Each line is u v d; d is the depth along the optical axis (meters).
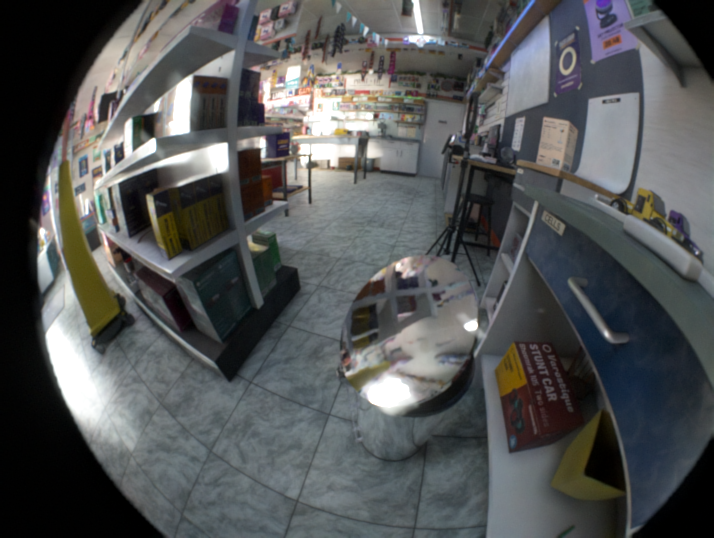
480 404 0.677
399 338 0.271
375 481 0.421
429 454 0.512
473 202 1.590
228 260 0.629
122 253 0.717
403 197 3.233
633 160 0.398
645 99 0.250
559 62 0.717
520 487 0.261
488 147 2.048
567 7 0.378
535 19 0.726
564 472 0.224
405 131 5.223
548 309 0.526
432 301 0.278
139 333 0.565
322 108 5.140
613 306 0.173
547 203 0.322
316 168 4.036
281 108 7.089
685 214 0.206
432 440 0.557
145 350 0.515
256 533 0.156
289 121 9.284
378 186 3.803
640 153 0.361
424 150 5.398
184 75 0.332
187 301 0.536
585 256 0.244
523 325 0.564
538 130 1.158
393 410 0.264
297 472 0.399
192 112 0.317
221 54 0.323
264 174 2.060
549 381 0.397
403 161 5.091
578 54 0.520
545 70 0.894
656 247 0.122
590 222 0.206
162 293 0.496
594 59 0.426
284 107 7.355
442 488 0.404
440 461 0.489
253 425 0.492
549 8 0.521
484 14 1.477
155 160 0.444
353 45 2.627
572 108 0.732
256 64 0.531
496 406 0.476
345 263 1.459
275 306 0.929
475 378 0.711
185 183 0.402
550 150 0.618
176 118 0.313
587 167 0.681
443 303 0.268
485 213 2.449
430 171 5.641
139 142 0.306
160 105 0.285
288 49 1.899
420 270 0.325
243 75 0.432
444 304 0.267
